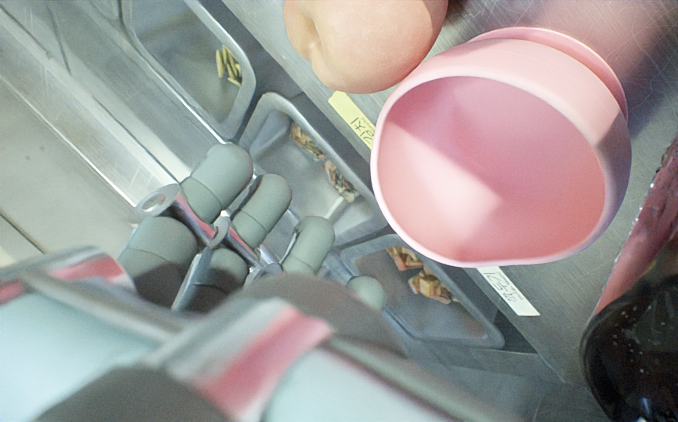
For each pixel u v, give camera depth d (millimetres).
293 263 125
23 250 459
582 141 195
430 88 218
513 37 189
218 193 103
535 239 218
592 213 189
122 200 524
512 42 160
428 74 167
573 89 142
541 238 215
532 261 205
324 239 131
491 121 220
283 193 128
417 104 226
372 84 178
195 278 105
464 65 155
